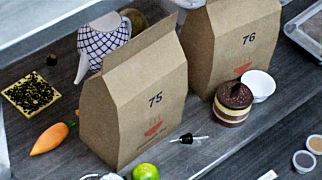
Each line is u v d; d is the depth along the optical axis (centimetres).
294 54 172.1
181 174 144.3
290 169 174.6
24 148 144.3
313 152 174.9
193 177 144.2
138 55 130.1
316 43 166.7
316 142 178.3
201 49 151.0
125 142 136.3
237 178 171.1
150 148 148.0
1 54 65.8
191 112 155.9
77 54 164.0
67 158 143.8
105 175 125.8
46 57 162.3
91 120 139.1
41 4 69.9
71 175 141.1
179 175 144.1
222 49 147.0
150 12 176.6
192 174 144.6
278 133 182.1
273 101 160.8
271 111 158.7
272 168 174.3
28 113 149.4
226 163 173.8
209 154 148.6
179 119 150.7
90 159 144.3
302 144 180.5
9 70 158.3
